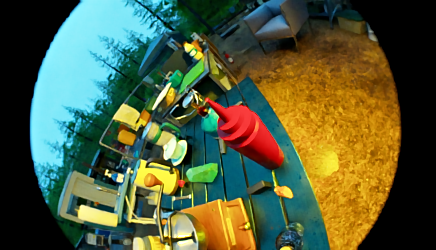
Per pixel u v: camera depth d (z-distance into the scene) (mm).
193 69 743
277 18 1009
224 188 278
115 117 853
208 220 166
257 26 1253
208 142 412
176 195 389
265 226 165
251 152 137
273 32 1101
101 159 6244
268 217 172
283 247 76
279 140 239
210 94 647
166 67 974
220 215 158
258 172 238
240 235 155
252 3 1813
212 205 178
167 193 388
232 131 119
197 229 124
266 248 137
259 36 1330
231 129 116
